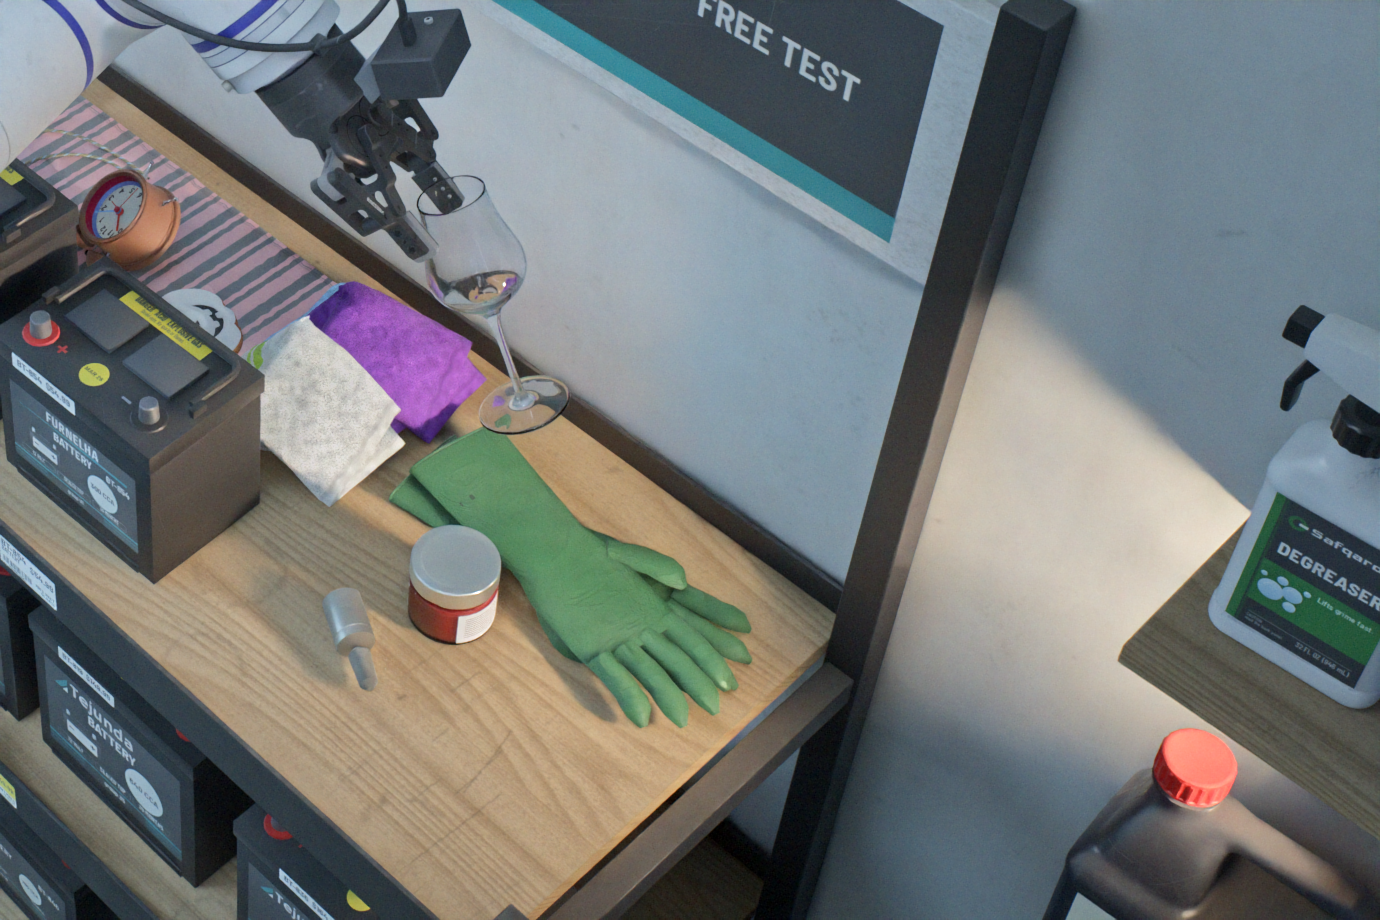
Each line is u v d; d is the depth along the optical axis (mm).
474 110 2090
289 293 2299
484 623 1987
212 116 2425
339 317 2186
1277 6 1440
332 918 2071
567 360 2158
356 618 1979
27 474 2127
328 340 2145
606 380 2128
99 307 2053
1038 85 1562
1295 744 1484
